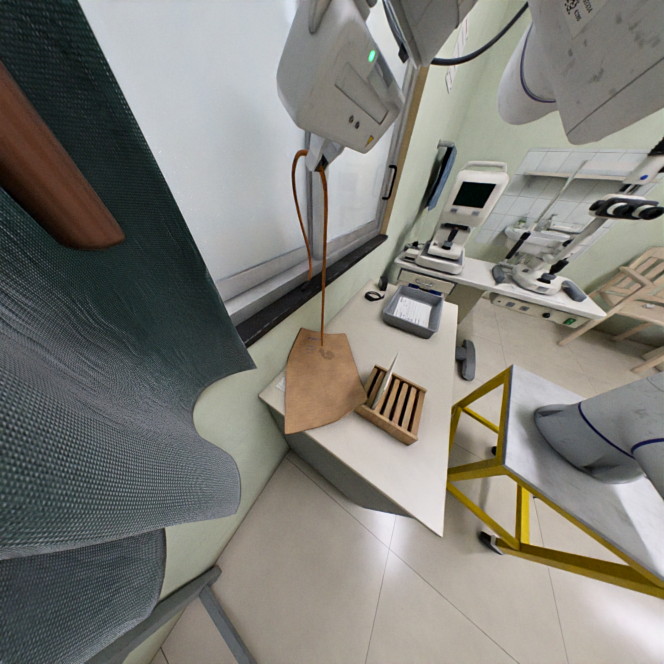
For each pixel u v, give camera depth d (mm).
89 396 95
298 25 126
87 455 63
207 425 330
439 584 657
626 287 1603
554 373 1416
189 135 211
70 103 82
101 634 97
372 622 595
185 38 181
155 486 85
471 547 727
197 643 554
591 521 389
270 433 618
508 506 824
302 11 122
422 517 295
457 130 1505
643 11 98
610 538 372
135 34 158
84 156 94
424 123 697
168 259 138
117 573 111
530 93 176
